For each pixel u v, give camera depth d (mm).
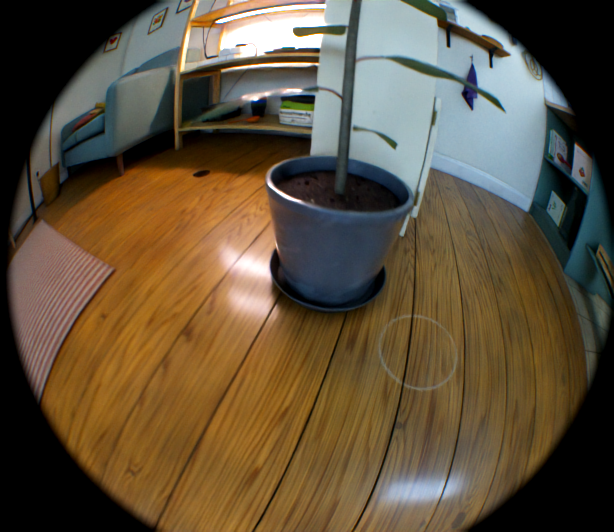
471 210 906
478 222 832
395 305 498
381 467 263
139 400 290
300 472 255
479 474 203
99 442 185
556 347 383
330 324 455
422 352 416
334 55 432
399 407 338
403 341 434
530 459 163
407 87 435
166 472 207
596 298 548
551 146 707
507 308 502
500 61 581
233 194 794
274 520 182
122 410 263
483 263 633
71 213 723
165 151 1245
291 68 1142
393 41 358
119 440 214
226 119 1227
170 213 698
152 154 1229
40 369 199
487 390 341
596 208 364
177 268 526
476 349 416
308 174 480
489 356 400
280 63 1130
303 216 339
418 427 307
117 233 612
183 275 512
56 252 507
